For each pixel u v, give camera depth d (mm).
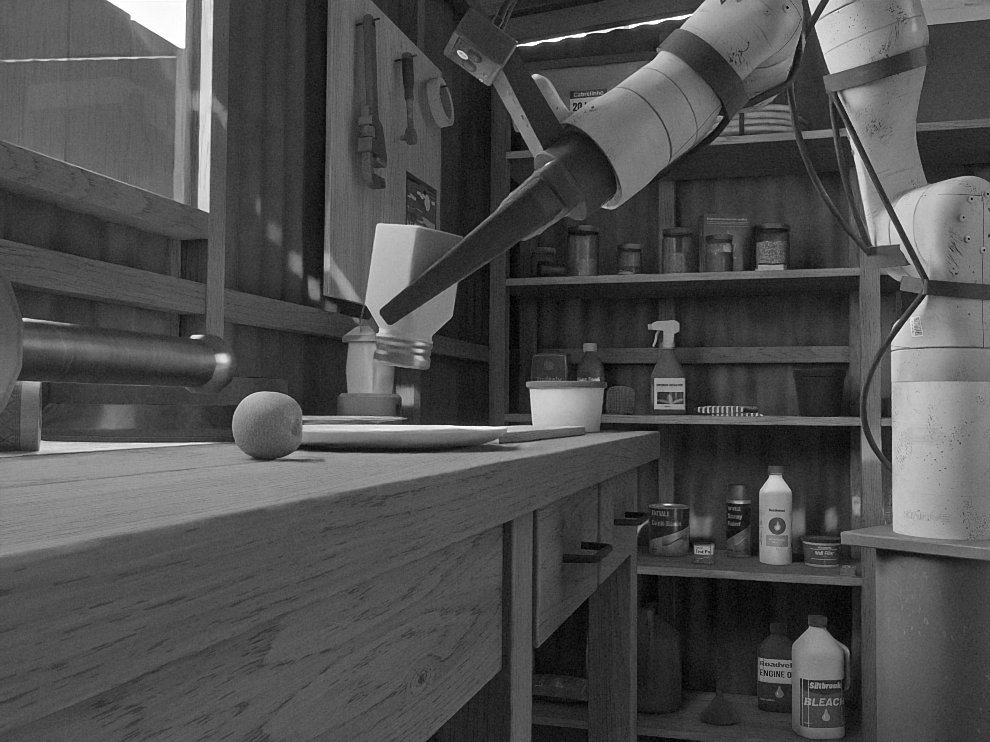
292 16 1763
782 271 2342
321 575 404
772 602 2714
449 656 698
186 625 311
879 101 884
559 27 2904
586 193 677
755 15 694
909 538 856
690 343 2806
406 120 2117
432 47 2450
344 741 527
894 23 853
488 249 624
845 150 2439
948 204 857
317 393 1827
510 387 2963
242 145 1600
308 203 1823
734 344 2784
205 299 1393
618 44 2900
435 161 2299
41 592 249
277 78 1695
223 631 332
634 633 1550
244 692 428
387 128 2013
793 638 2704
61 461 630
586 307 2899
